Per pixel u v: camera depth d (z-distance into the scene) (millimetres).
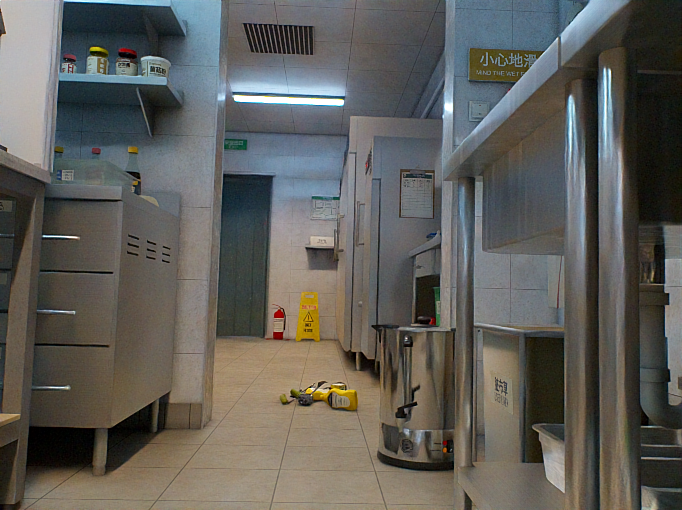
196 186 2494
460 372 1266
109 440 2196
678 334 1659
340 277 5790
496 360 1694
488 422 1773
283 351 5953
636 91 628
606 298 616
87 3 2276
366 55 5344
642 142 763
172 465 1899
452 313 2492
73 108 2500
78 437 2229
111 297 1757
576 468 685
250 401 3085
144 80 2253
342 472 1874
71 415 1728
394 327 2136
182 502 1565
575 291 701
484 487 1112
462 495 1244
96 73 2296
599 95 643
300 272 7824
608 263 617
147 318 2063
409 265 3909
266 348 6241
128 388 1881
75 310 1750
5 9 1612
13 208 1766
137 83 2252
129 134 2500
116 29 2493
